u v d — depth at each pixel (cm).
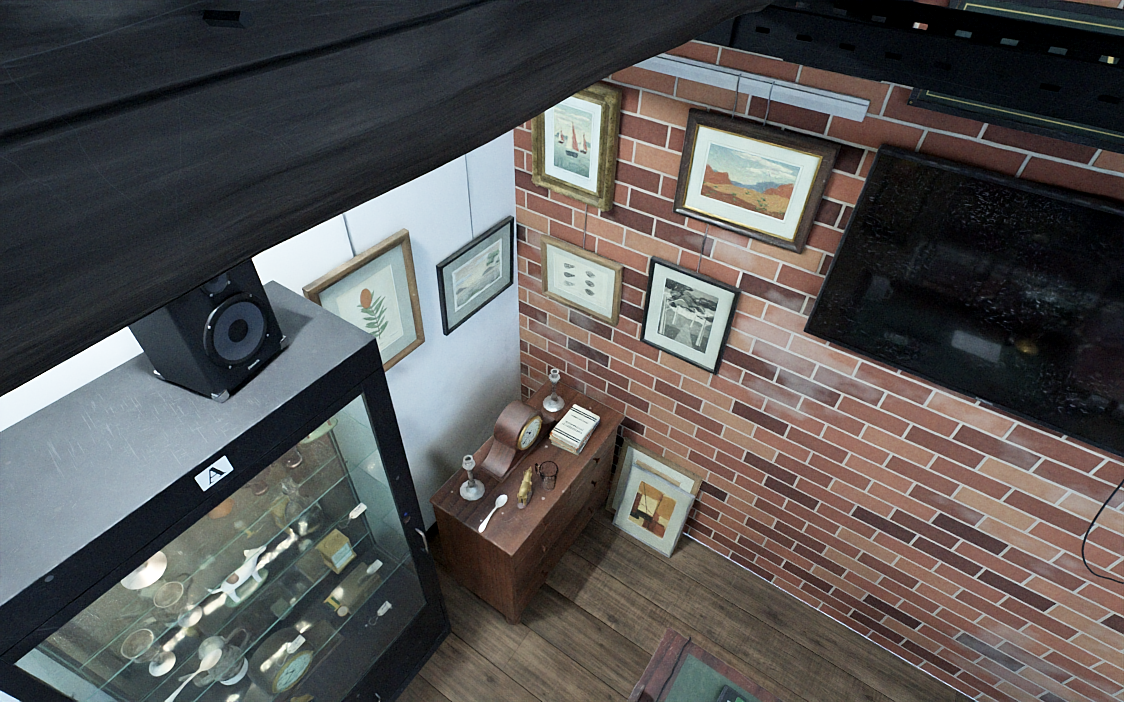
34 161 15.3
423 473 283.5
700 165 192.3
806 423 232.6
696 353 242.8
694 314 230.8
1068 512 192.1
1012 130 144.1
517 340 307.8
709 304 223.5
